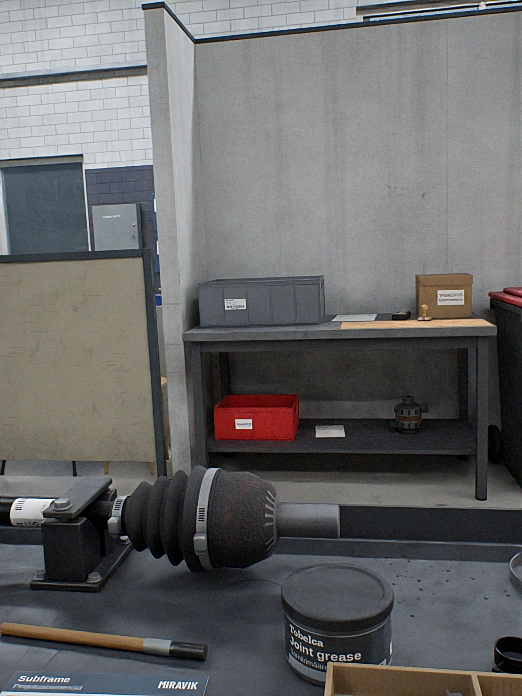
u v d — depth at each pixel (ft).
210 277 12.114
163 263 10.365
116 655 1.656
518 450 9.935
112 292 10.485
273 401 11.450
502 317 10.318
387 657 1.535
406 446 9.964
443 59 10.891
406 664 1.570
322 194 11.549
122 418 10.777
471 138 10.997
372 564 2.072
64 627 1.792
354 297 11.718
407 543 2.208
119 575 2.072
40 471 11.767
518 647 1.595
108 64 20.062
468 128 10.982
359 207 11.474
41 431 11.065
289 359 12.088
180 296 10.397
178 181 10.381
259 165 11.661
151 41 9.887
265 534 1.904
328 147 11.414
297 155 11.523
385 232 11.461
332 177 11.477
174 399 10.671
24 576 2.093
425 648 1.629
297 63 11.296
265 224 11.797
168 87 9.948
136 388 10.657
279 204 11.702
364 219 11.489
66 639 1.706
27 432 11.113
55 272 10.600
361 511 2.234
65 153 21.049
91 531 2.038
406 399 10.602
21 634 1.742
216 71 11.548
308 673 1.510
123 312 10.503
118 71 20.370
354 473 10.951
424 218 11.315
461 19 10.756
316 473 11.031
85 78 20.579
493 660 1.571
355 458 11.729
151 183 20.714
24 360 10.925
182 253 10.530
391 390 11.851
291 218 11.702
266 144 11.586
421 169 11.205
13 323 10.860
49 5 20.433
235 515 1.889
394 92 11.097
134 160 20.698
